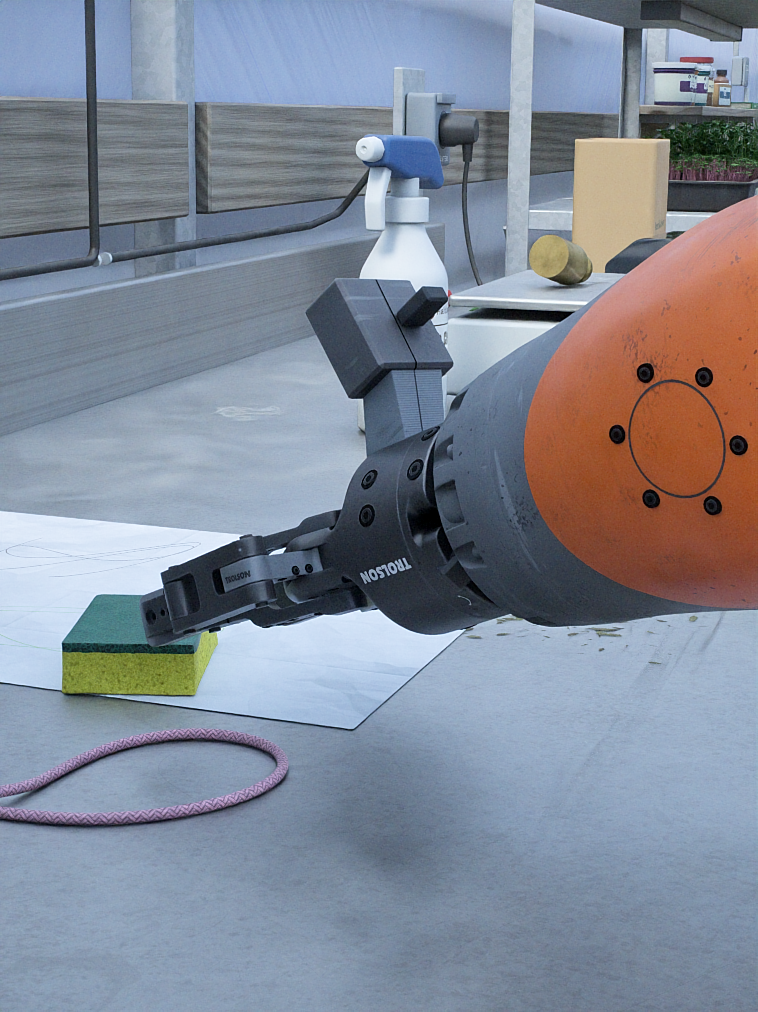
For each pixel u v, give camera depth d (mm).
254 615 694
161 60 1777
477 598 634
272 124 1992
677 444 520
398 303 688
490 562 600
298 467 1271
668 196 2873
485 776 682
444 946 542
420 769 688
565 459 557
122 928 551
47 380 1439
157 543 1038
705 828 635
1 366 1368
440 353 687
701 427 512
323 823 634
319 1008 503
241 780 674
